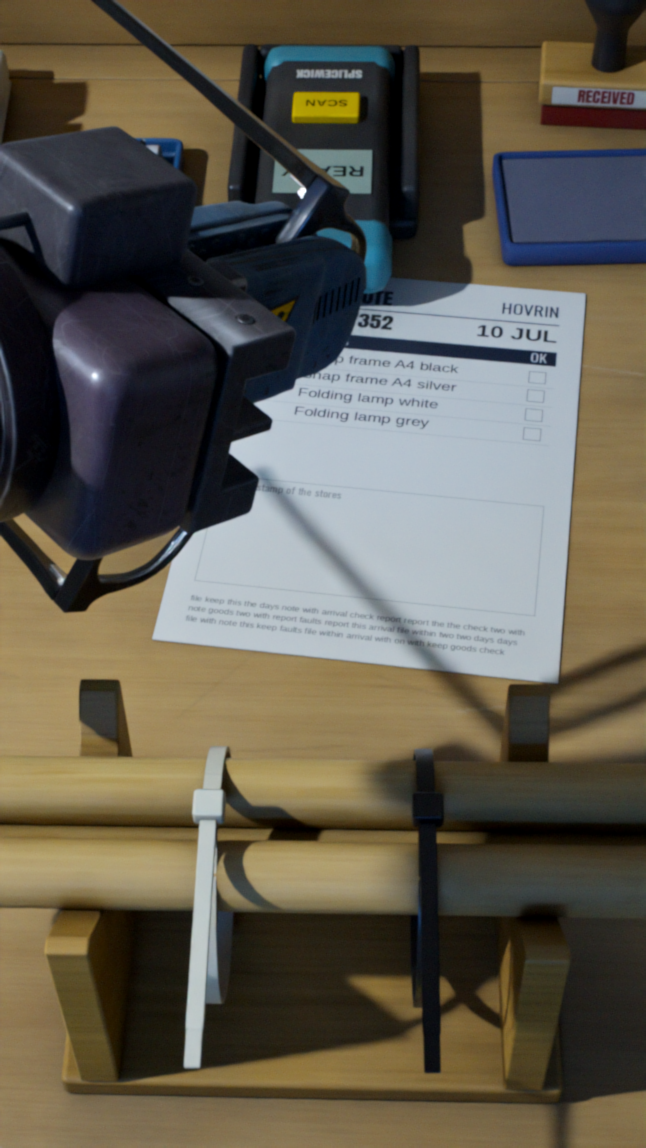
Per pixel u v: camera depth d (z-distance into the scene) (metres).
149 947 0.550
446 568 0.657
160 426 0.377
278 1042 0.528
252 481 0.415
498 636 0.636
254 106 0.805
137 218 0.382
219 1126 0.522
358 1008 0.535
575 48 0.825
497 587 0.650
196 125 0.838
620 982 0.549
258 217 0.448
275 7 0.860
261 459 0.695
